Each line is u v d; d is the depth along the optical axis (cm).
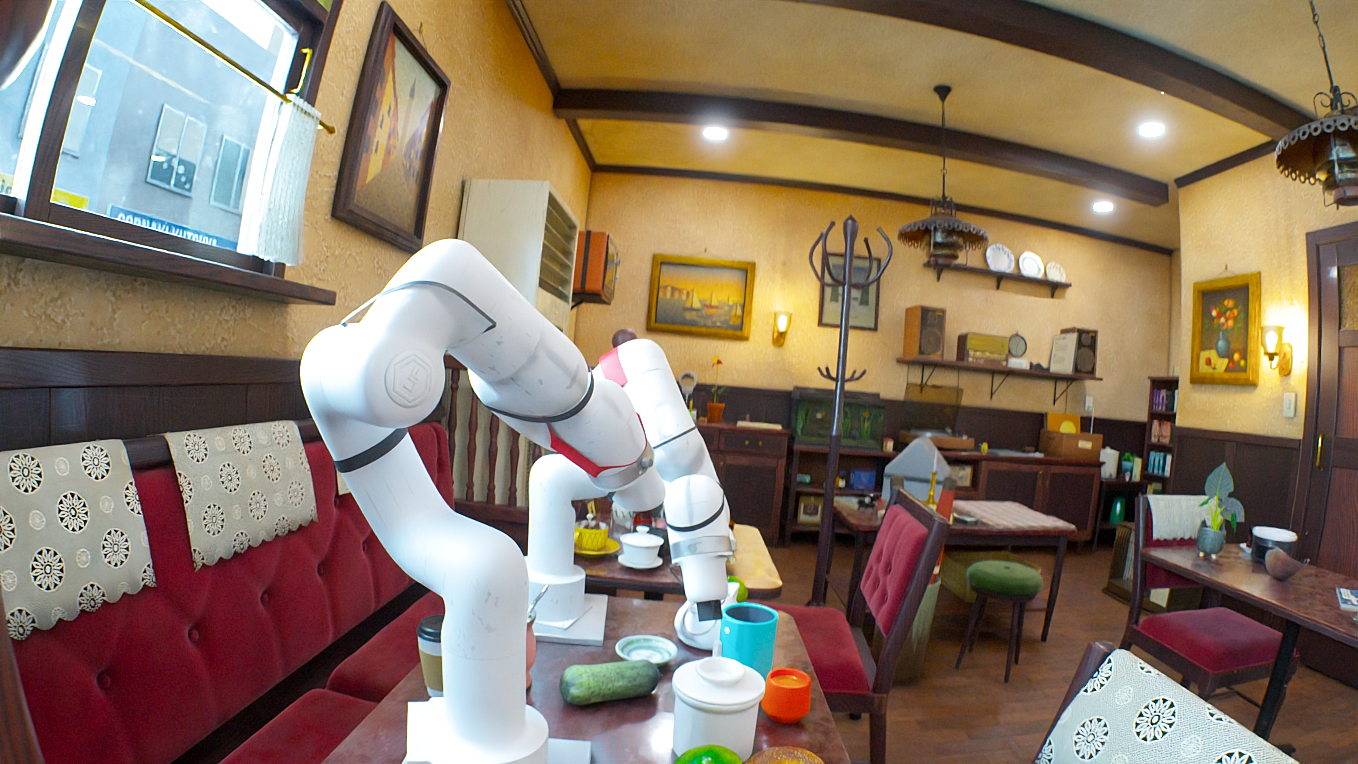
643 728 68.7
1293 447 203.3
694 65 268.2
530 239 199.8
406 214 159.2
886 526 167.3
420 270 41.5
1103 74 210.3
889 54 236.4
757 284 429.0
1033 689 193.8
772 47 244.6
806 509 409.7
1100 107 239.0
